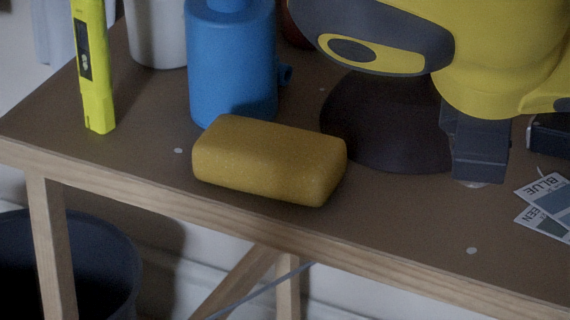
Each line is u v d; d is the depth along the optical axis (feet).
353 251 4.553
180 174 4.822
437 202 4.680
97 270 7.630
